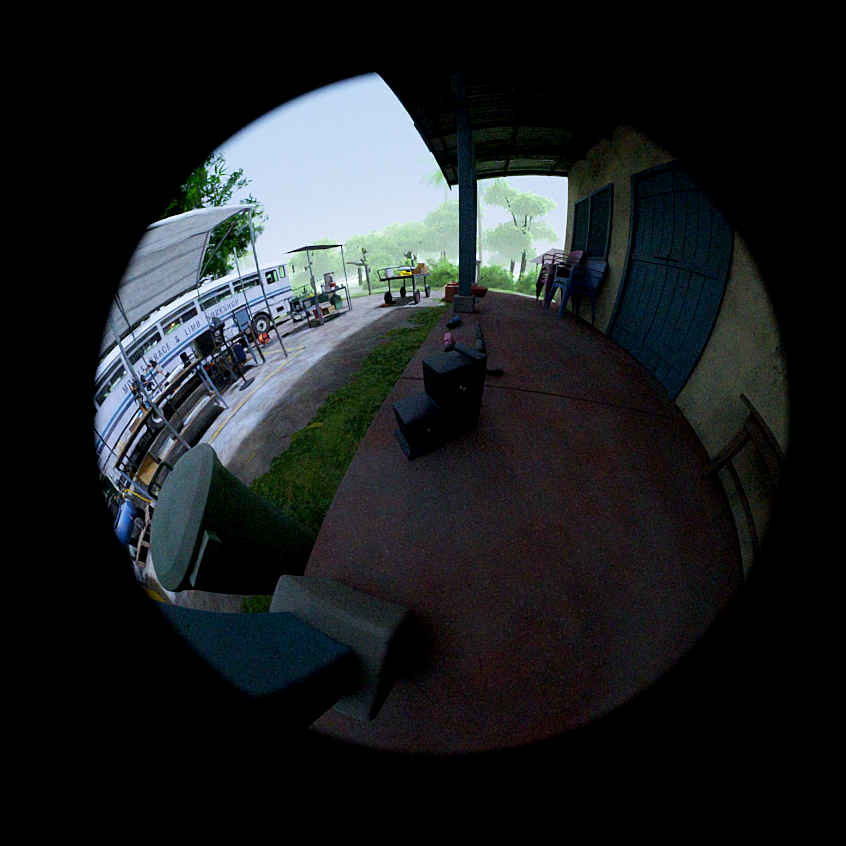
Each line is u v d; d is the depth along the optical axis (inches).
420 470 17.71
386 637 3.91
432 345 38.77
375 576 10.18
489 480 16.74
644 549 7.90
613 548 9.49
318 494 30.02
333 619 4.06
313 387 58.08
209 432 39.75
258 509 12.47
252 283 156.58
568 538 11.57
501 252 517.91
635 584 5.71
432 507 14.95
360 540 12.35
